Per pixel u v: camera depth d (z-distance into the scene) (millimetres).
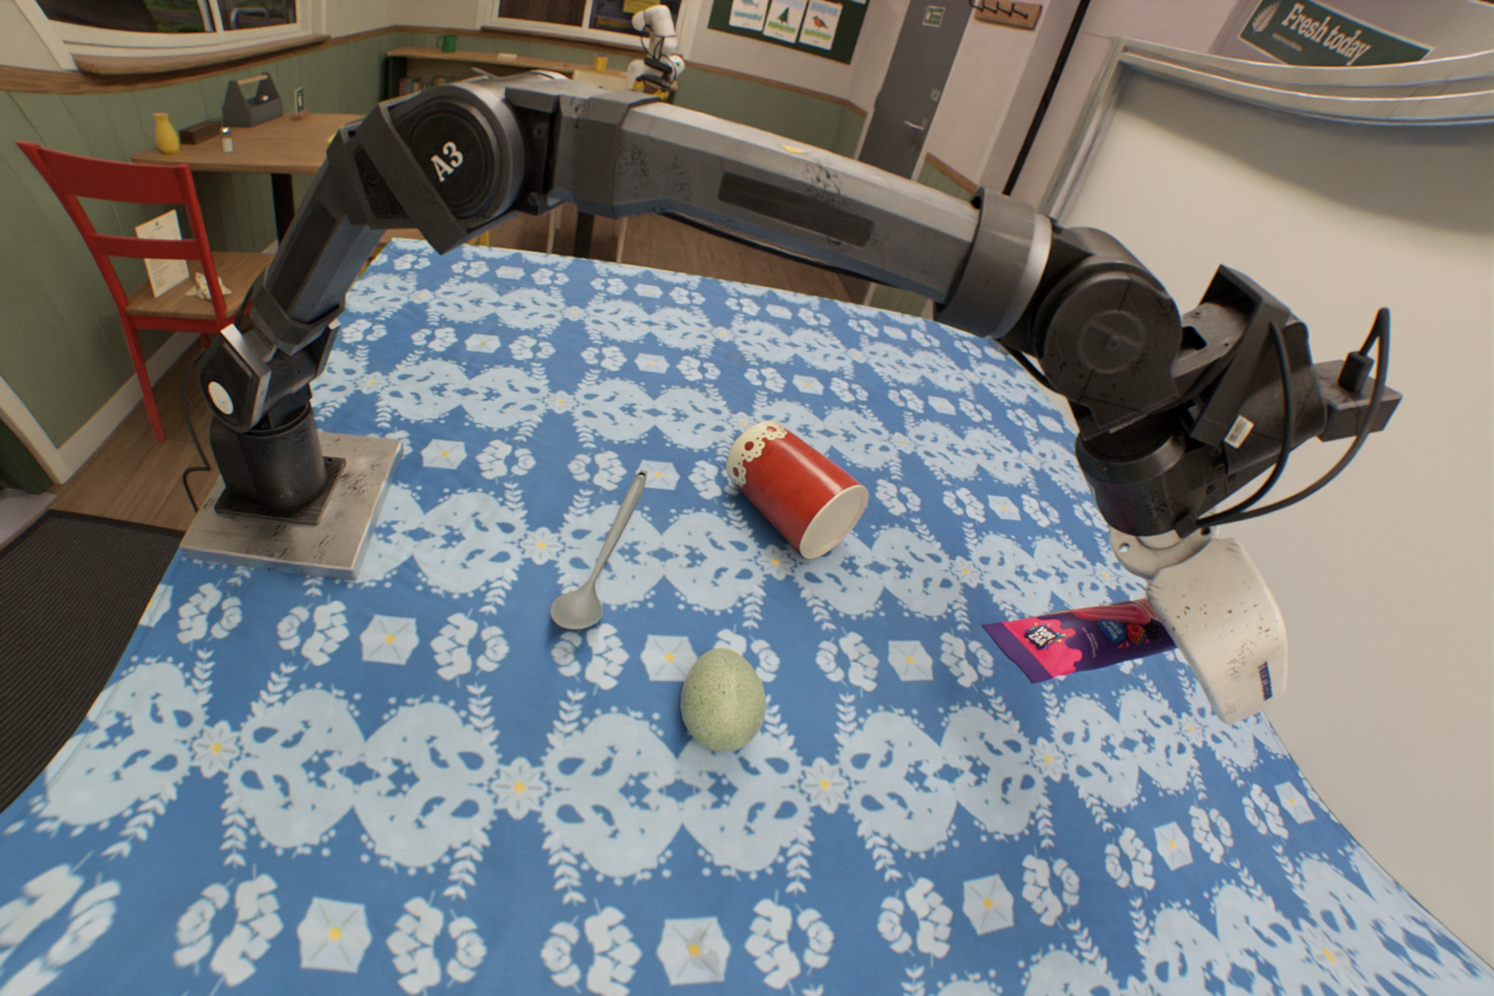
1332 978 348
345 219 277
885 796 416
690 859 357
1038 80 1979
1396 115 437
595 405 684
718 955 313
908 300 2783
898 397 860
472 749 376
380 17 2864
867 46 3467
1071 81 1882
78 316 1311
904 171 2910
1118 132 823
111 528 1272
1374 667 444
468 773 363
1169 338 204
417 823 330
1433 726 405
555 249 3104
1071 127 1902
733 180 225
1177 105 702
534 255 943
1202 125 664
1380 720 434
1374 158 472
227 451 413
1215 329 223
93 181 1036
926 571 605
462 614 451
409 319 732
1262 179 584
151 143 1459
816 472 548
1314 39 1286
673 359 795
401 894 295
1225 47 1293
